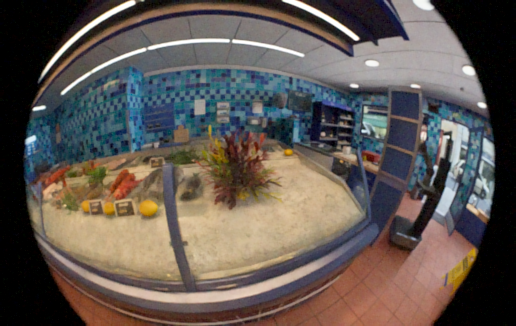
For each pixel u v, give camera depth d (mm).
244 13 320
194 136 2642
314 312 585
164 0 152
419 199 1678
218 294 224
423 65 497
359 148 3622
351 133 3758
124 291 122
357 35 382
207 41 1316
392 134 885
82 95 787
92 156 1339
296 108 3177
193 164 772
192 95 2339
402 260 717
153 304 141
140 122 2040
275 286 256
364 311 423
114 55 685
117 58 780
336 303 612
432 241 623
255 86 2696
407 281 433
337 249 350
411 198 1813
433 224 875
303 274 285
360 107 3299
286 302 385
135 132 1870
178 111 2348
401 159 813
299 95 3081
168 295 182
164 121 2291
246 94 2701
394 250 908
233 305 208
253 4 298
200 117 2556
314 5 268
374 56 1081
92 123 1166
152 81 1895
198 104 2444
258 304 226
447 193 1392
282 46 1562
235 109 2743
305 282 270
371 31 291
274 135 3243
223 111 2608
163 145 2101
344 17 261
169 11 205
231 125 2834
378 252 988
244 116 2859
